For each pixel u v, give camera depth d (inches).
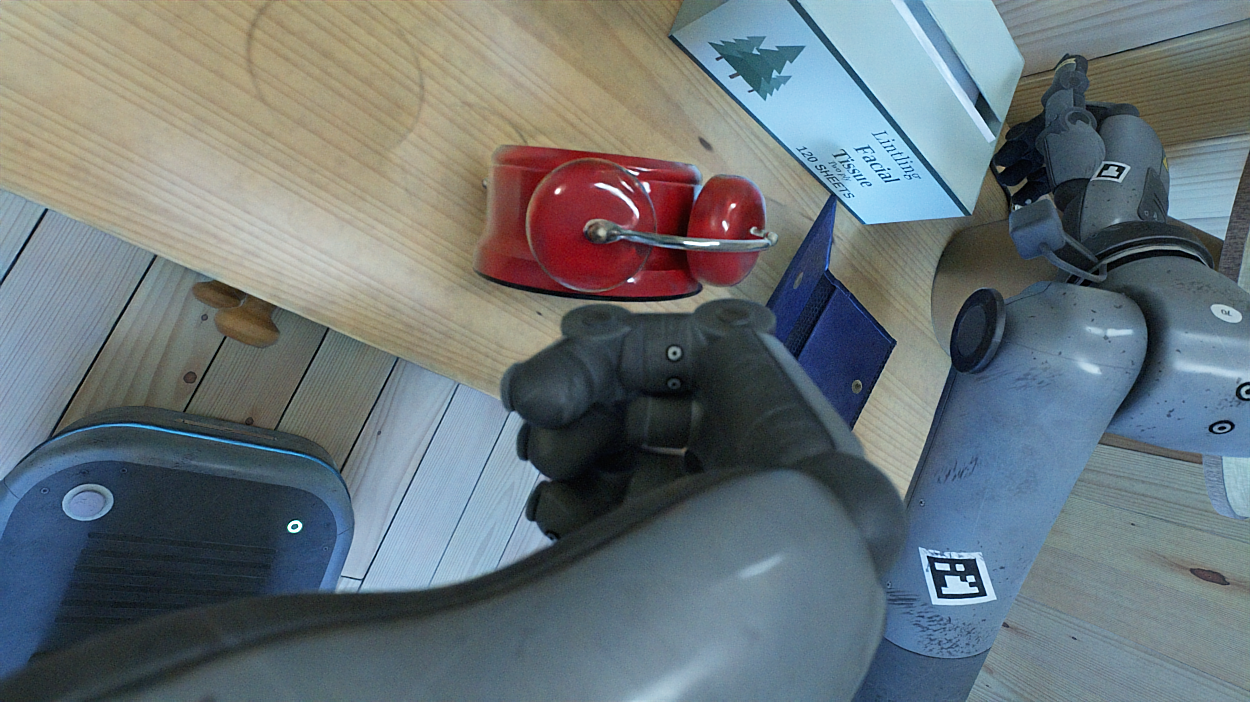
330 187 9.84
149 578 29.63
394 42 10.10
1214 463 13.11
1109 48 18.72
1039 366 9.72
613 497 5.12
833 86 12.61
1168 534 48.37
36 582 27.25
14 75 7.65
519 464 51.33
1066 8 18.10
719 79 13.93
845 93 12.68
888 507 2.81
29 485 26.73
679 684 2.03
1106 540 51.43
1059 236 10.07
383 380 44.08
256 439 35.67
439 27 10.48
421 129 10.53
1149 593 48.21
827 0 11.23
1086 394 9.54
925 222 19.91
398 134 10.32
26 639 27.31
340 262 10.06
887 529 2.77
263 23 9.05
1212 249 15.50
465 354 11.50
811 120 14.05
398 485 45.68
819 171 16.07
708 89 14.03
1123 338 9.48
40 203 7.99
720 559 2.27
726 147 14.57
